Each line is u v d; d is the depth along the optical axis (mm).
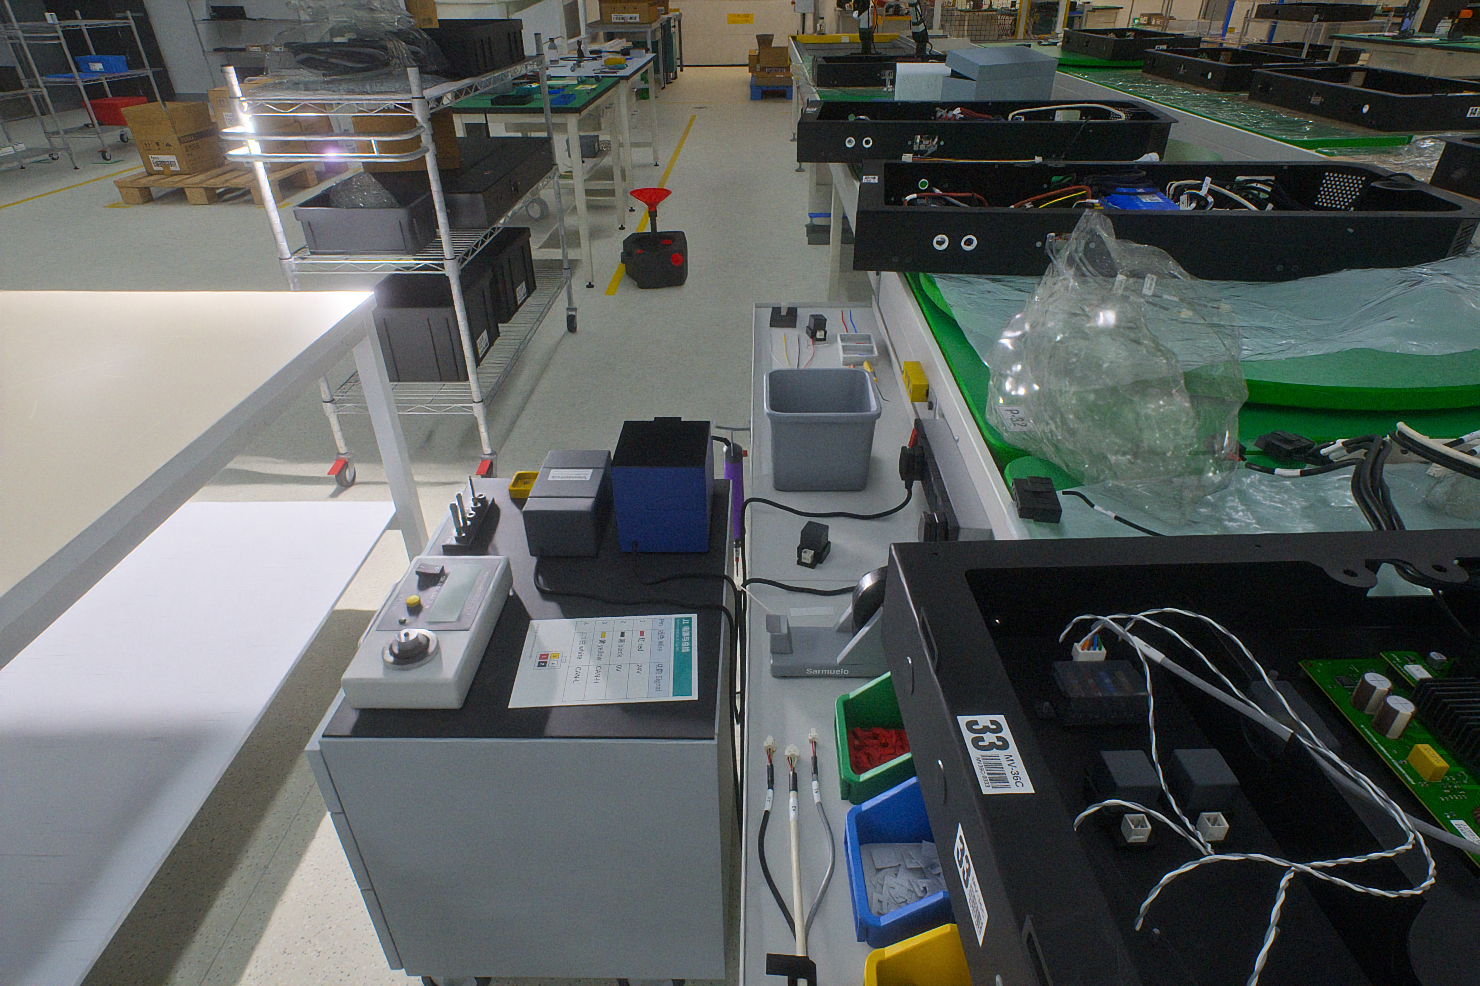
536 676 972
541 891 1032
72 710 1415
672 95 10596
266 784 1564
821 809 736
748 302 3847
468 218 2391
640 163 6761
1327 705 625
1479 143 2060
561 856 996
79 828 1219
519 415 2872
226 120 5599
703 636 1028
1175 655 636
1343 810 471
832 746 802
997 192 1744
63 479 1075
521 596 1099
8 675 1489
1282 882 389
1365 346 1010
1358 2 10203
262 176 2050
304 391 1463
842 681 876
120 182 5531
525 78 4346
